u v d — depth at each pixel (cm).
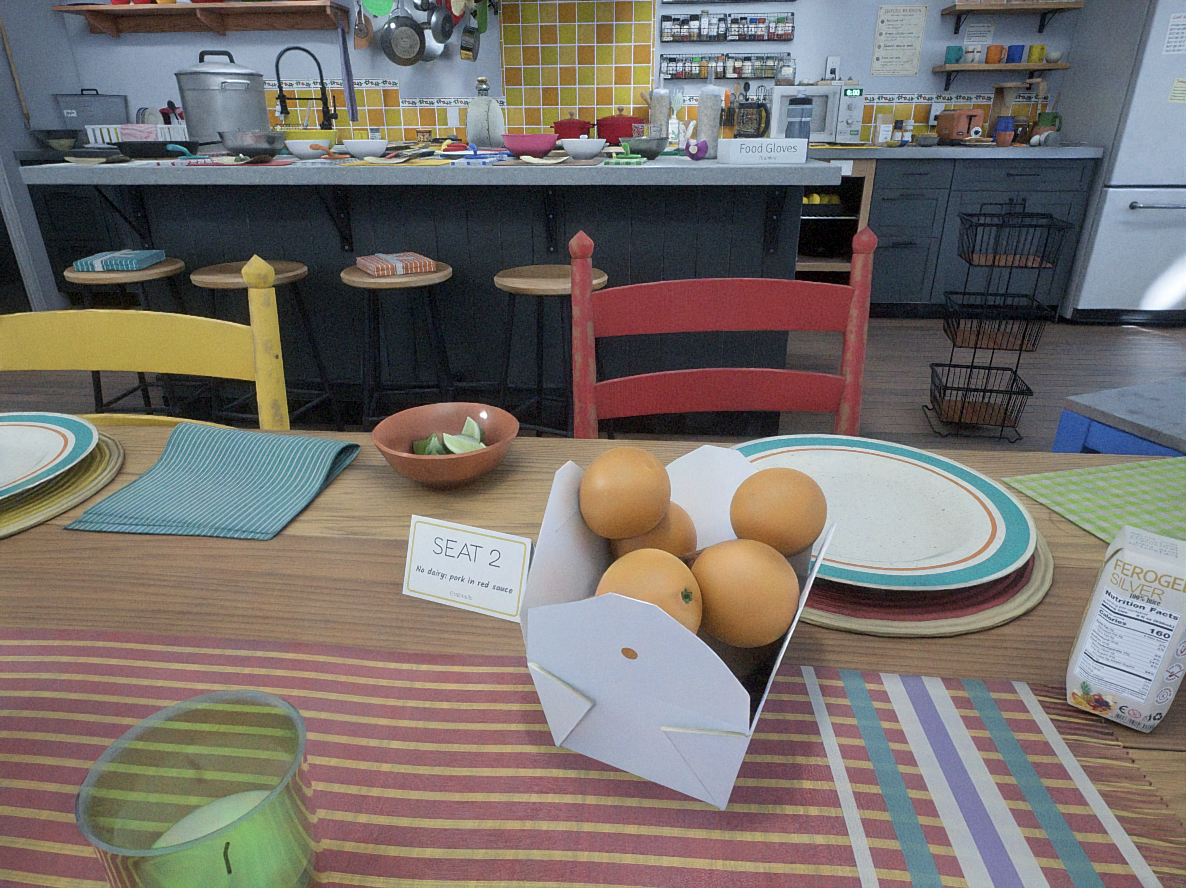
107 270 222.3
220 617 49.4
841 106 409.6
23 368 89.6
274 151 251.1
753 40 430.1
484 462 63.5
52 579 53.6
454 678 43.5
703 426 268.4
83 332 87.7
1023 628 47.8
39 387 323.5
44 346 88.5
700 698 31.7
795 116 219.1
